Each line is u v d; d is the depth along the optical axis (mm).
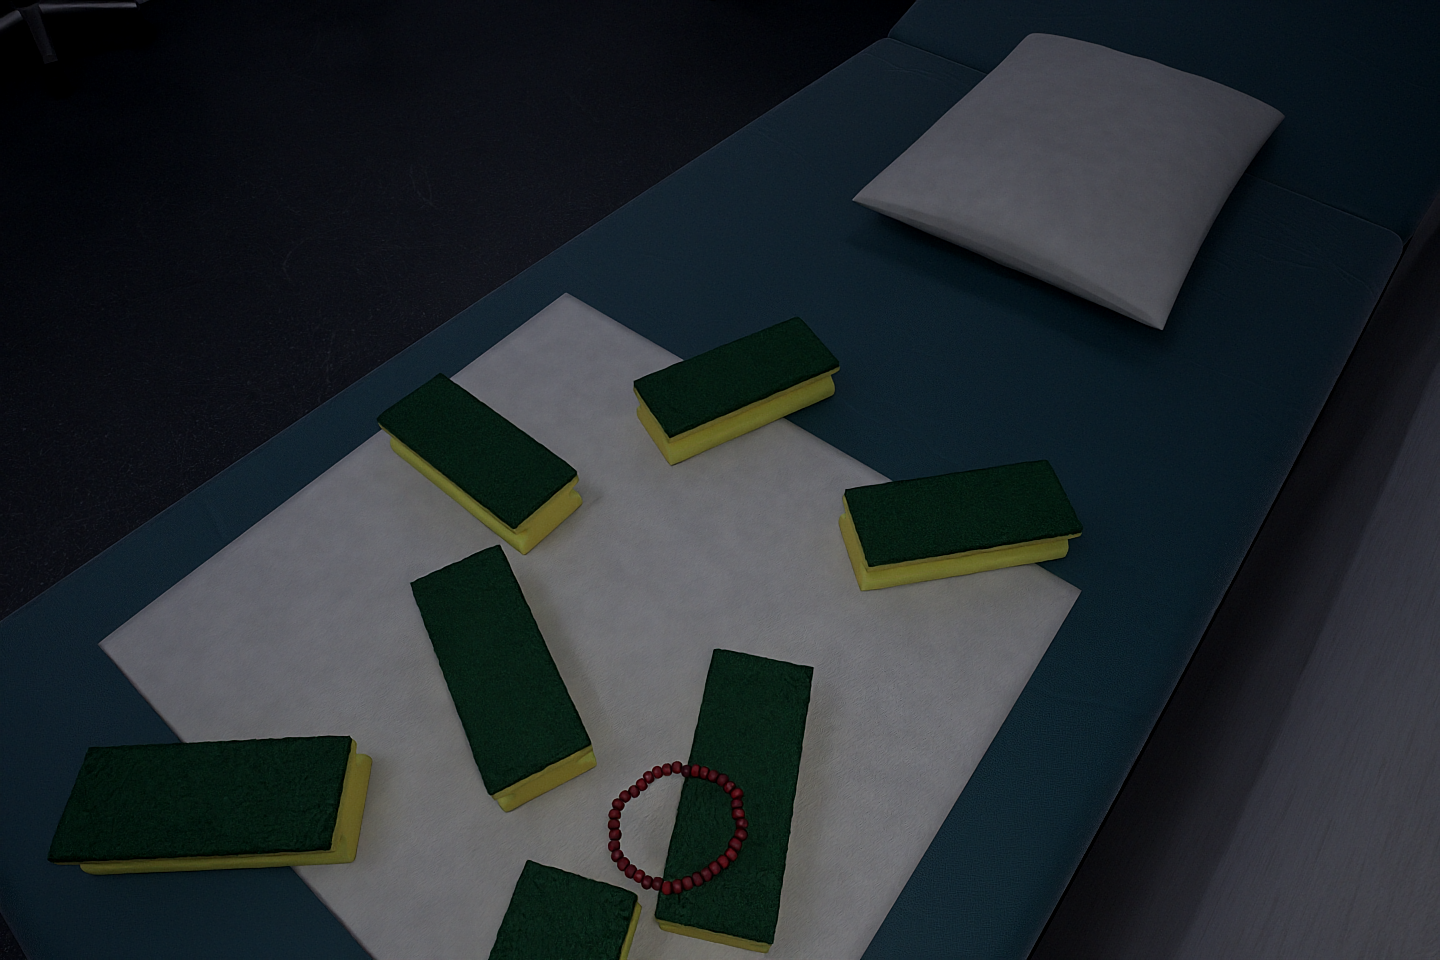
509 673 493
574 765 482
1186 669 1019
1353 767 442
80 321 1538
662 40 2192
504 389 687
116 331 1522
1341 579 669
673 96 2019
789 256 793
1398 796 381
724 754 465
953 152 779
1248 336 730
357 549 593
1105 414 674
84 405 1411
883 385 692
